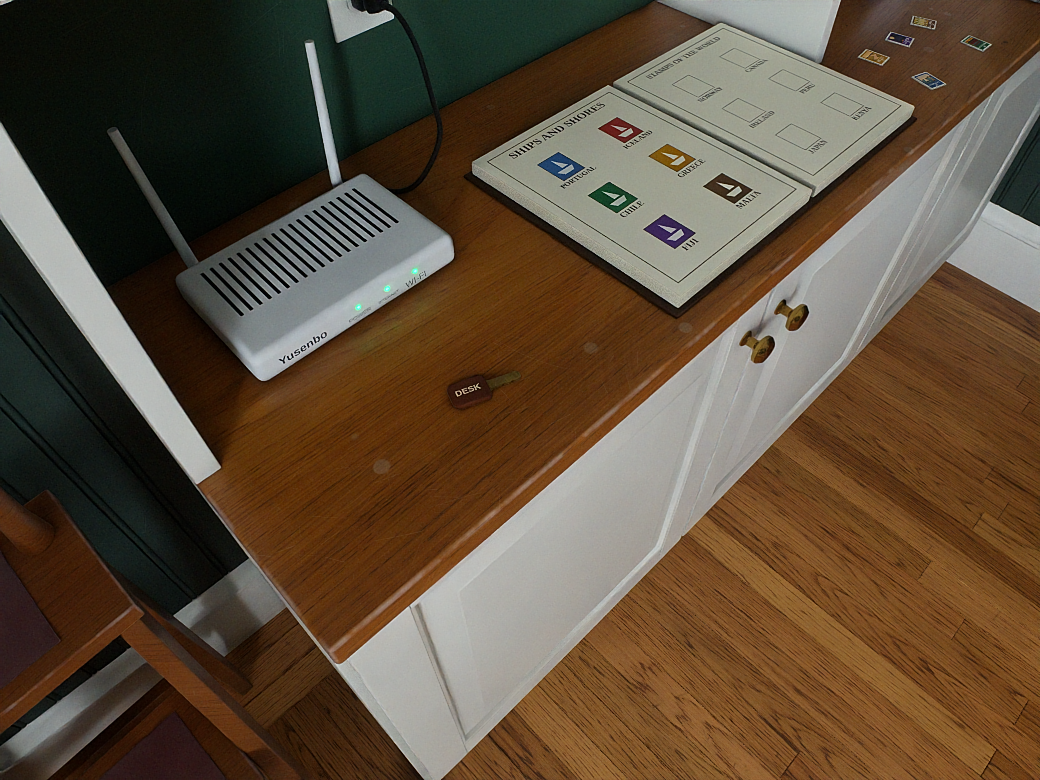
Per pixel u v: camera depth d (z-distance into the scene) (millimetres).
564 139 756
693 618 1270
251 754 753
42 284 655
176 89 605
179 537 998
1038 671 1195
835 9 826
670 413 764
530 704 1188
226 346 616
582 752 1141
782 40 884
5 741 977
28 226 341
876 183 738
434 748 889
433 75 797
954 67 877
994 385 1567
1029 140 1511
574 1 884
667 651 1236
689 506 1133
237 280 613
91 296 387
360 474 537
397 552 499
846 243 885
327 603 477
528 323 625
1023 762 1109
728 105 792
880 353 1628
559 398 576
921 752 1125
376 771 1129
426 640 641
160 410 468
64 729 1036
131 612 602
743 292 644
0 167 317
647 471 834
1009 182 1593
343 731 1166
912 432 1497
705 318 625
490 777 1121
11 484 753
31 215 339
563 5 875
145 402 455
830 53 898
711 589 1302
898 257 1193
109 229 635
